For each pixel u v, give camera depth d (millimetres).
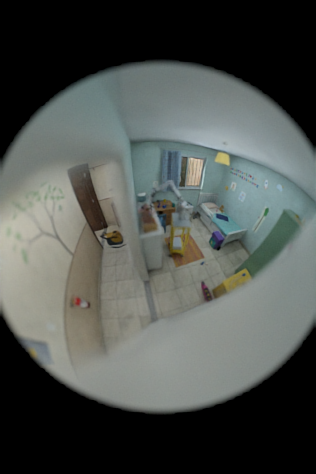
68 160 54
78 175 1649
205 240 2712
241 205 2329
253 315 85
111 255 2362
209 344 79
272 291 103
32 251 429
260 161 946
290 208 844
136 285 1875
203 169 2521
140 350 99
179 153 1938
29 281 300
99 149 121
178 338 134
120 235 2490
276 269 193
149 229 1371
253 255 1376
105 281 1881
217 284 1831
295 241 189
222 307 292
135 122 472
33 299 266
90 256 1735
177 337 143
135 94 108
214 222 2649
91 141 76
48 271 611
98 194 2335
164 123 544
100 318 1303
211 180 2799
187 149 1991
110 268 2112
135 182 2422
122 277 1980
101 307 1474
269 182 1204
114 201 696
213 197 3324
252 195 1846
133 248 1133
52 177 65
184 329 234
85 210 2368
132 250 1154
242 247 2496
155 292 1786
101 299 1592
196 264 2207
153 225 1342
